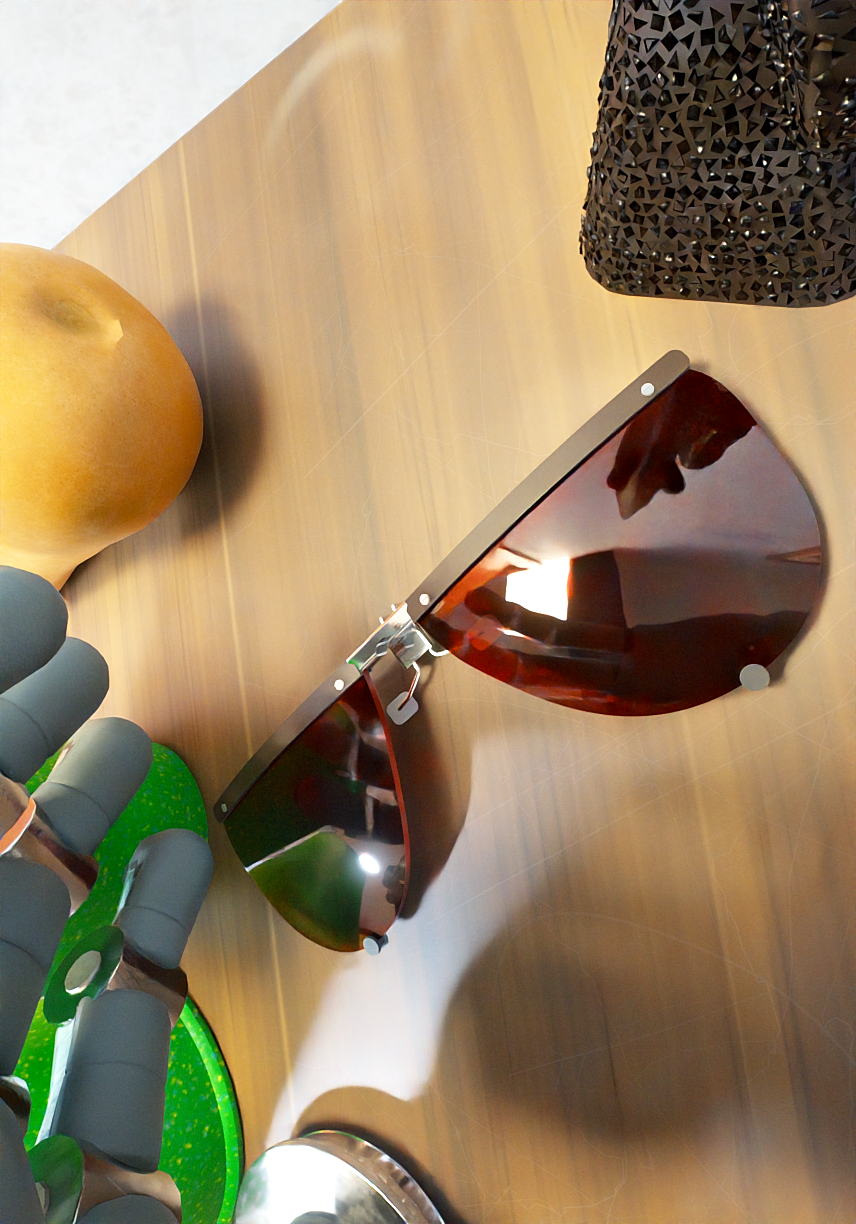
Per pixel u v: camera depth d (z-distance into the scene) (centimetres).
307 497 15.3
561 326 12.0
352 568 14.6
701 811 10.8
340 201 14.7
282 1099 15.9
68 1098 8.5
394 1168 13.9
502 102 12.6
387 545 14.1
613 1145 11.6
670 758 11.0
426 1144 13.7
